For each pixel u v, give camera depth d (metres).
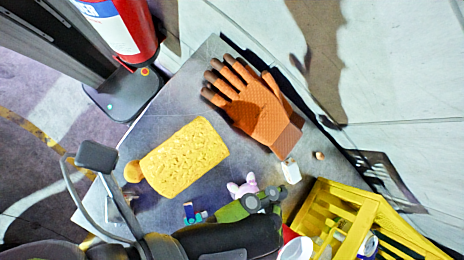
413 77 0.149
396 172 0.318
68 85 0.895
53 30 0.356
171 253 0.086
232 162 0.316
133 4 0.249
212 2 0.262
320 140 0.381
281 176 0.347
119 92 0.789
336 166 0.398
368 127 0.278
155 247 0.083
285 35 0.237
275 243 0.122
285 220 0.350
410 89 0.162
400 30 0.125
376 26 0.137
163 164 0.208
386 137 0.260
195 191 0.295
